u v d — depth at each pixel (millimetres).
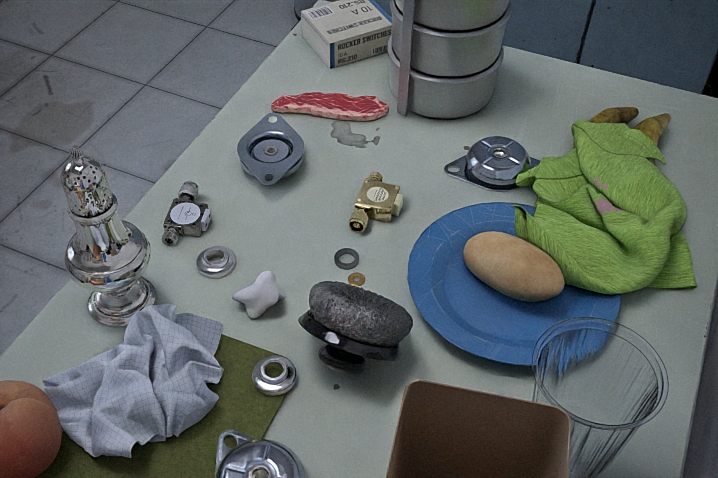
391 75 1017
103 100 2230
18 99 2227
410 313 806
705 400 870
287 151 936
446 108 990
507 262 786
